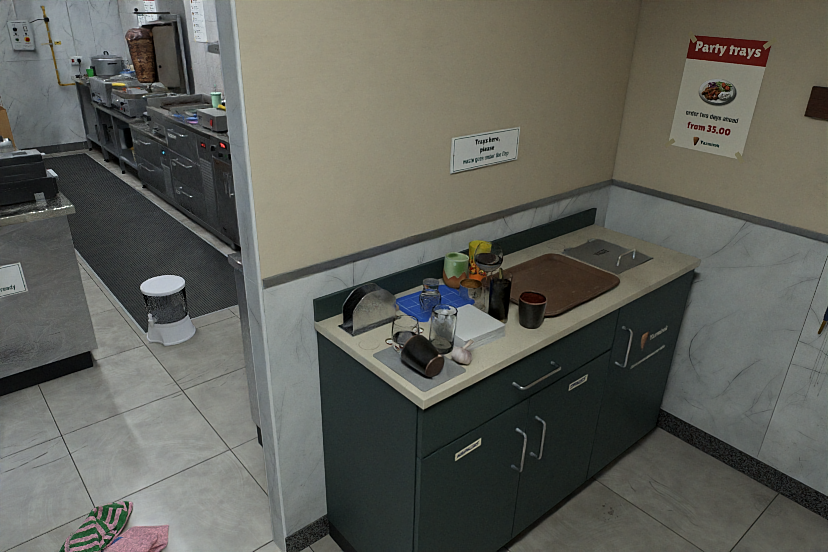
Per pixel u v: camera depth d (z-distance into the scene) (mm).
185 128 4653
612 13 2286
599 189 2659
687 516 2355
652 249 2419
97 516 2248
